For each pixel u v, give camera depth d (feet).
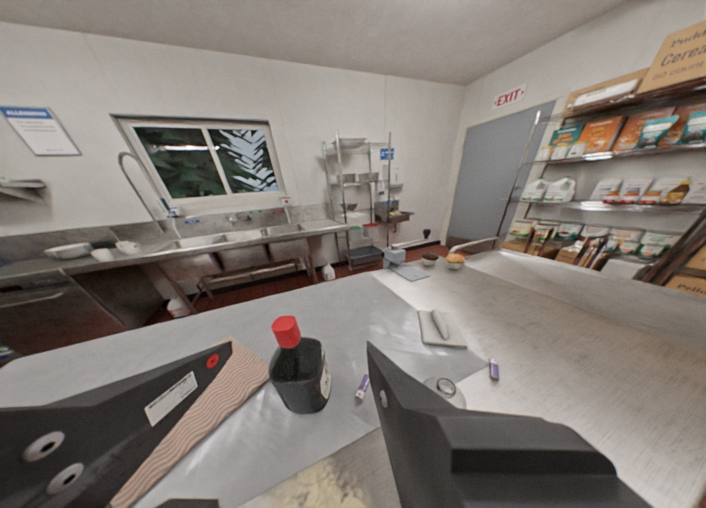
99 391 0.207
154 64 4.656
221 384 1.283
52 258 4.786
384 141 7.617
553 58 5.597
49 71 4.164
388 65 6.091
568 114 4.696
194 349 1.601
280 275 8.466
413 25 4.596
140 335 1.819
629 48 4.516
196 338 1.724
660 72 3.645
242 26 4.259
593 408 1.009
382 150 7.746
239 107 5.573
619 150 4.808
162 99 4.949
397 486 0.198
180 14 3.870
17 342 4.345
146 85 4.751
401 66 6.198
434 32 4.867
